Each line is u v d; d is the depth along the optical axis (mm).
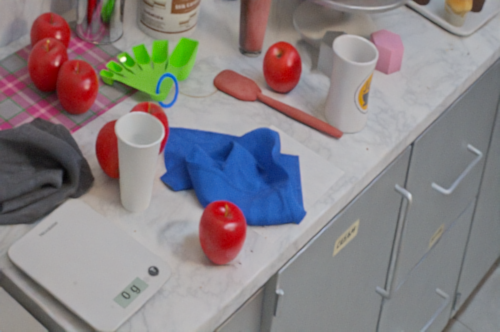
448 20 2347
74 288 1560
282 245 1730
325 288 1952
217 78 2036
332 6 2080
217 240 1633
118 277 1591
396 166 2046
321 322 1994
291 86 2032
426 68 2204
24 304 1580
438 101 2118
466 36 2332
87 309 1533
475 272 2841
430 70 2201
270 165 1827
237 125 1955
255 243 1724
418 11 2370
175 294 1612
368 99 1989
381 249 2136
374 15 2335
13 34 2043
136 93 1982
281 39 2200
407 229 2231
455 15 2329
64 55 1914
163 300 1599
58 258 1601
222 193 1770
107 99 1949
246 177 1828
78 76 1863
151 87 1948
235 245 1644
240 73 2083
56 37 1966
